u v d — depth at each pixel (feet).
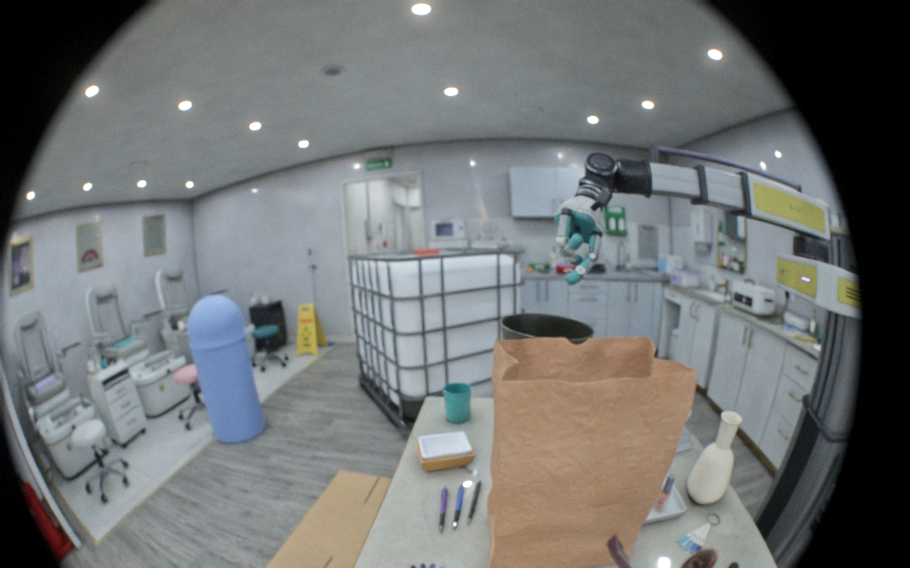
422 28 4.164
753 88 2.708
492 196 12.370
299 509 5.257
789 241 4.164
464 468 2.498
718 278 8.092
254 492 5.586
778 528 1.344
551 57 4.971
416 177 19.854
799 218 1.114
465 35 4.425
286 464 6.573
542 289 11.117
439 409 3.460
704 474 1.525
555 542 1.387
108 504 4.047
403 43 4.687
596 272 11.383
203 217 14.778
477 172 12.203
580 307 11.027
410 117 9.166
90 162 4.673
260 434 7.725
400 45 4.758
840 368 0.959
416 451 2.762
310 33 3.814
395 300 6.655
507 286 7.493
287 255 14.495
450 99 7.798
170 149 6.999
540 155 11.555
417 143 12.249
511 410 1.191
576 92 6.600
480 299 7.372
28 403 4.288
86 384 8.394
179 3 1.564
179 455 6.452
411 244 24.914
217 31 2.778
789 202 1.135
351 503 5.462
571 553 1.381
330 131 9.623
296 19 3.261
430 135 11.262
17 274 4.146
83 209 7.482
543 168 10.865
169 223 13.252
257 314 13.855
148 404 7.864
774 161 3.877
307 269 14.504
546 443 1.216
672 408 1.104
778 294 4.969
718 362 6.588
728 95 3.717
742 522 1.215
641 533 1.543
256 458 6.712
